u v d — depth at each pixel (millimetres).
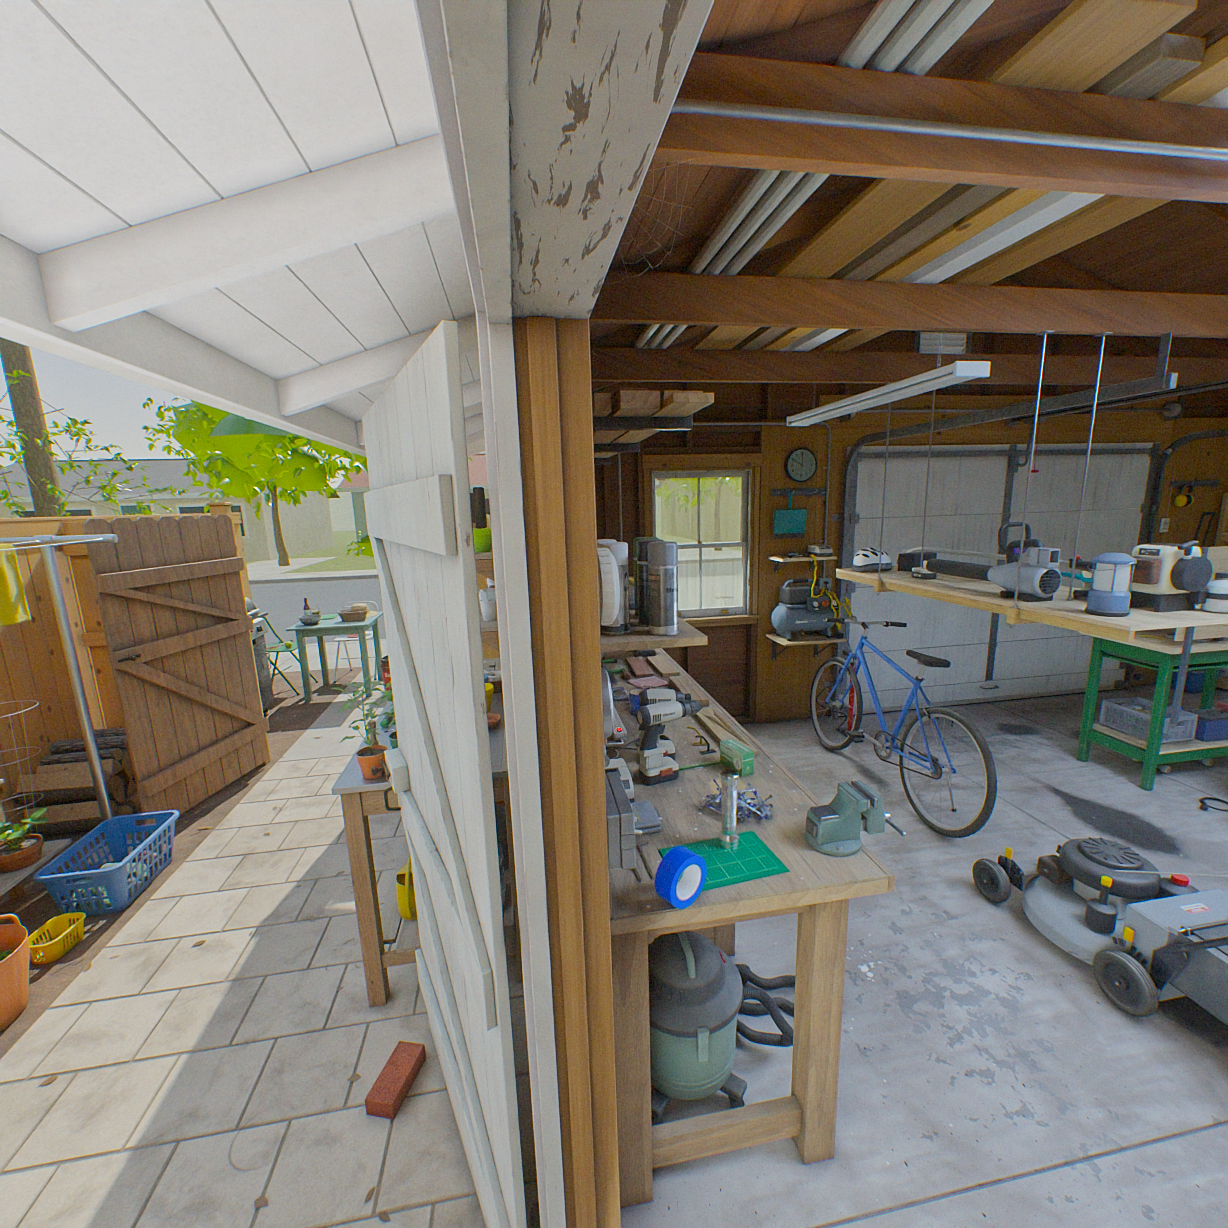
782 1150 1583
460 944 1137
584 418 838
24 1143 1658
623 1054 1371
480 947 1023
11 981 2026
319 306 1335
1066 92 1031
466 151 402
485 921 1005
